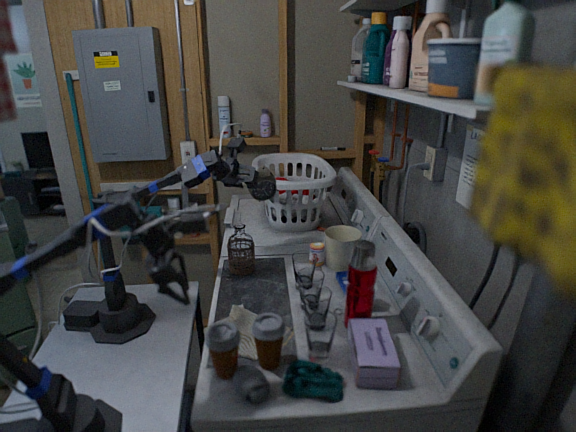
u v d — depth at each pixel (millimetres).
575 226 232
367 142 1921
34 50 1627
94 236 633
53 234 3658
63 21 1590
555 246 254
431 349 829
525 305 737
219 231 2140
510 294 937
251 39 1759
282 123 1854
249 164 2000
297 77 1842
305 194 1666
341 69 1840
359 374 762
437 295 870
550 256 260
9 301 1723
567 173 247
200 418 708
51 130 1774
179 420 858
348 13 1739
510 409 789
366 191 1564
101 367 999
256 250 1374
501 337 975
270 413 720
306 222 1497
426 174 1327
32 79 3819
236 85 1838
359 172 1979
